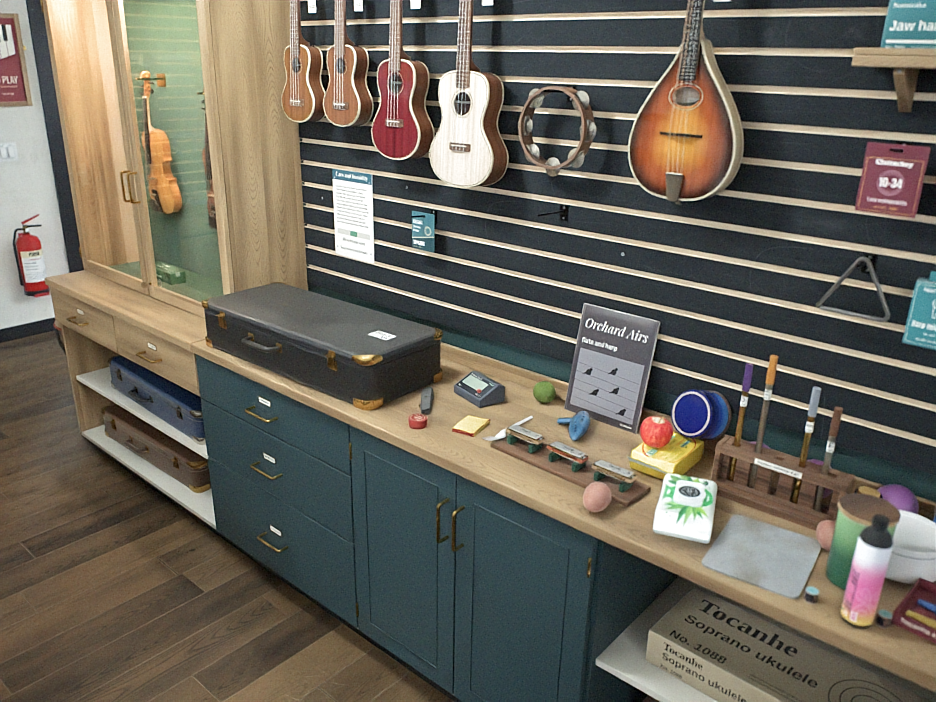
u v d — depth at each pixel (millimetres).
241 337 2412
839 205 1616
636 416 2007
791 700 1560
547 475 1805
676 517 1560
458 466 1851
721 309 1838
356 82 2328
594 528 1618
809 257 1671
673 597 1999
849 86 1532
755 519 1644
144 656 2402
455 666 2092
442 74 2230
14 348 4895
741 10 1631
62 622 2536
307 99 2468
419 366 2228
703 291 1857
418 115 2202
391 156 2279
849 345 1664
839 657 1676
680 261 1876
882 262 1577
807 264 1678
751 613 1945
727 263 1798
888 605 1384
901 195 1476
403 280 2549
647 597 1944
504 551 1840
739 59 1659
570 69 1936
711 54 1636
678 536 1570
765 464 1649
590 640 1756
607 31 1843
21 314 5047
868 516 1373
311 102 2459
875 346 1629
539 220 2122
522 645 1886
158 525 3079
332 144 2626
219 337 2496
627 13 1813
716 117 1629
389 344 2161
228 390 2520
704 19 1685
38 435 3783
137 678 2315
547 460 1848
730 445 1709
